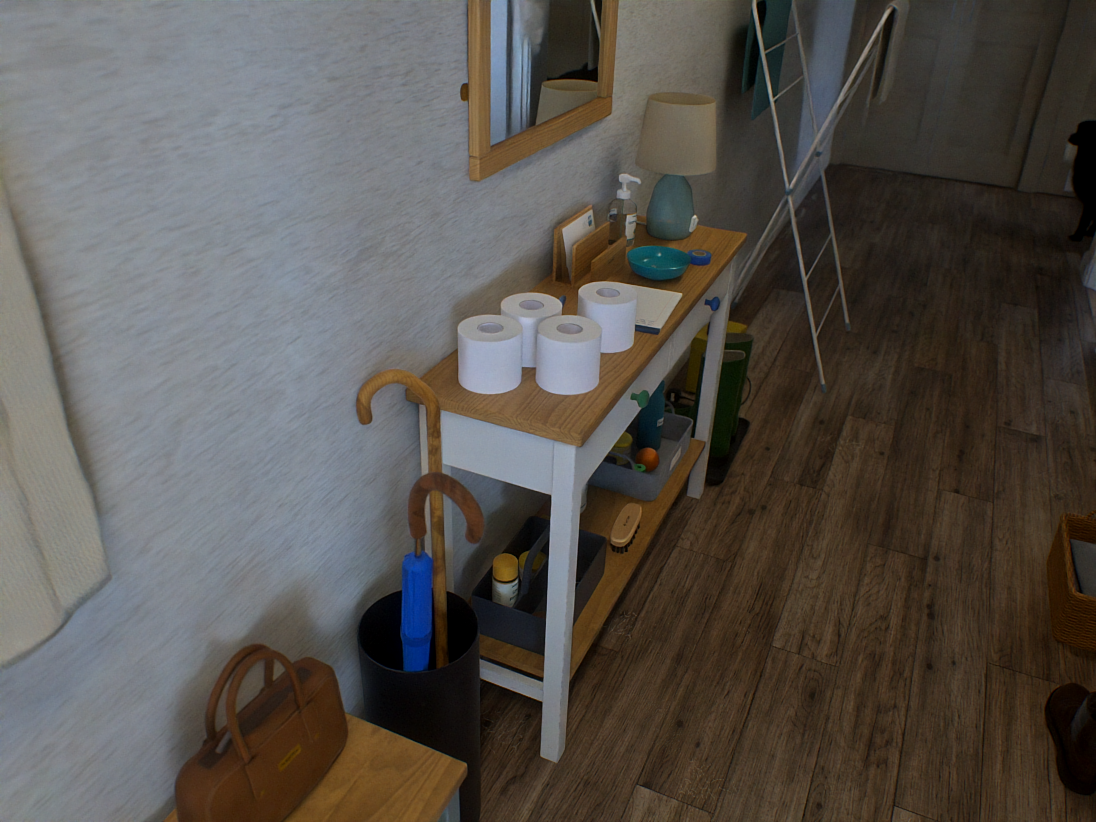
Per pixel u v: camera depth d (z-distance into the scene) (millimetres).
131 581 1046
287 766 1125
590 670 2055
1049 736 1923
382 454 1516
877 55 2798
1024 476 2810
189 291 1025
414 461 1627
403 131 1346
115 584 1024
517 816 1722
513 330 1515
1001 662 2111
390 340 1453
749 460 2841
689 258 1997
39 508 780
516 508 2163
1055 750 1891
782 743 1891
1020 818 1745
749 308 3887
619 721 1930
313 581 1410
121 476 995
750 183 3844
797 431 3004
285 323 1198
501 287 1793
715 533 2511
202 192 1007
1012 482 2778
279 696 1150
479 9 1417
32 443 759
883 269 4356
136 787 1136
